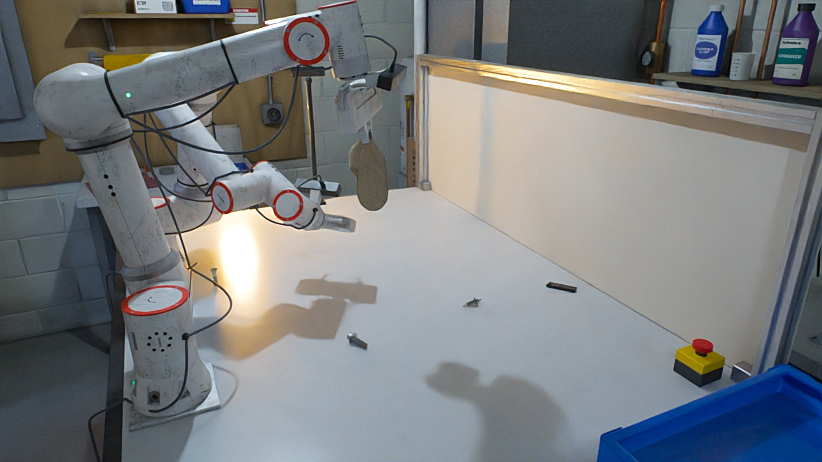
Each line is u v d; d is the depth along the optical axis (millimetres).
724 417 1001
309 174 3349
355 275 1642
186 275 1188
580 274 1623
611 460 849
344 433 1022
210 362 1215
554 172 1658
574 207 1601
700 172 1209
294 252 1799
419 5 2439
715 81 1819
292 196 1345
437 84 2238
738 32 1885
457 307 1464
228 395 1123
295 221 1352
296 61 956
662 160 1296
